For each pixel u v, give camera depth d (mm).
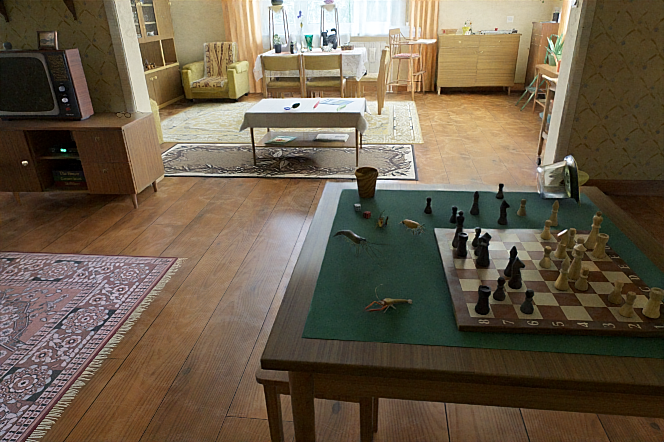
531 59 6175
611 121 3051
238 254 2623
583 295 877
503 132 4839
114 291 2304
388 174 3748
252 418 1577
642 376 706
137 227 2988
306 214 3095
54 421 1590
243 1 6816
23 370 1813
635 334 784
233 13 6925
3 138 3095
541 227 1171
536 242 1072
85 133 3006
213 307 2167
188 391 1696
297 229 2893
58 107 3104
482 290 815
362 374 751
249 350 1889
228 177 3807
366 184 1355
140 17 5955
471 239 1095
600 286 903
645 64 2884
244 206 3250
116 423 1574
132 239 2833
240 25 6984
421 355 762
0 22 3265
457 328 821
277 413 1195
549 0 6487
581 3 2799
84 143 3038
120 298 2246
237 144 4696
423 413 1575
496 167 3844
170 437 1516
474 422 1535
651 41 2826
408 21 6821
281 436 1244
